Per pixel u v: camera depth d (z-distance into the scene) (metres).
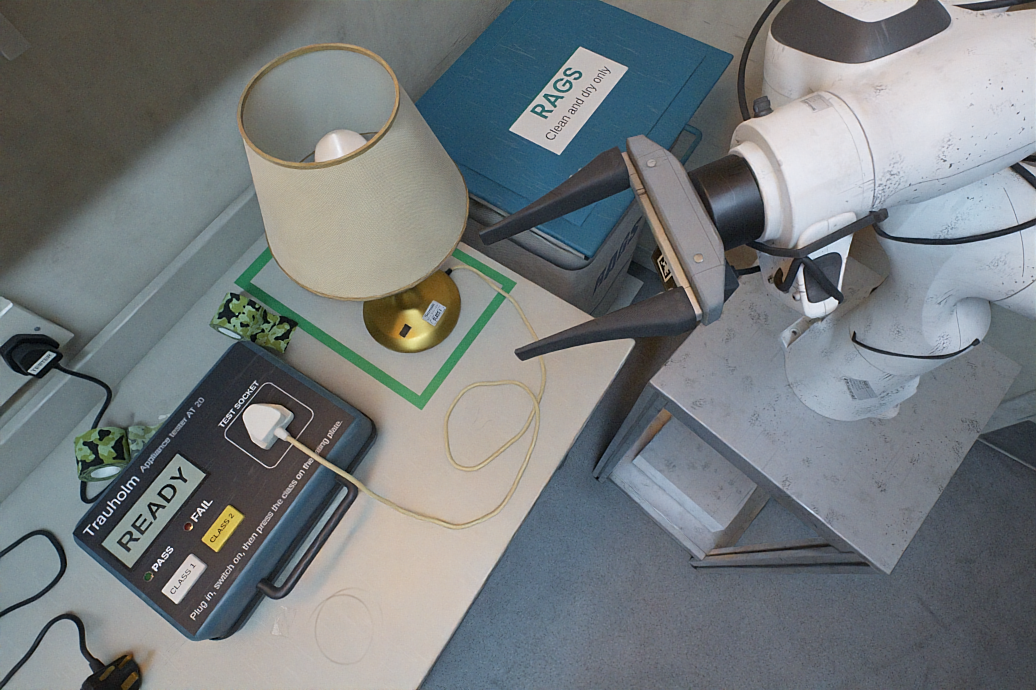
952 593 1.425
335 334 0.768
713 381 0.786
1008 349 1.253
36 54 0.505
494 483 0.683
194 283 0.772
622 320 0.328
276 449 0.614
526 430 0.704
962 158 0.297
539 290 0.785
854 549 0.701
